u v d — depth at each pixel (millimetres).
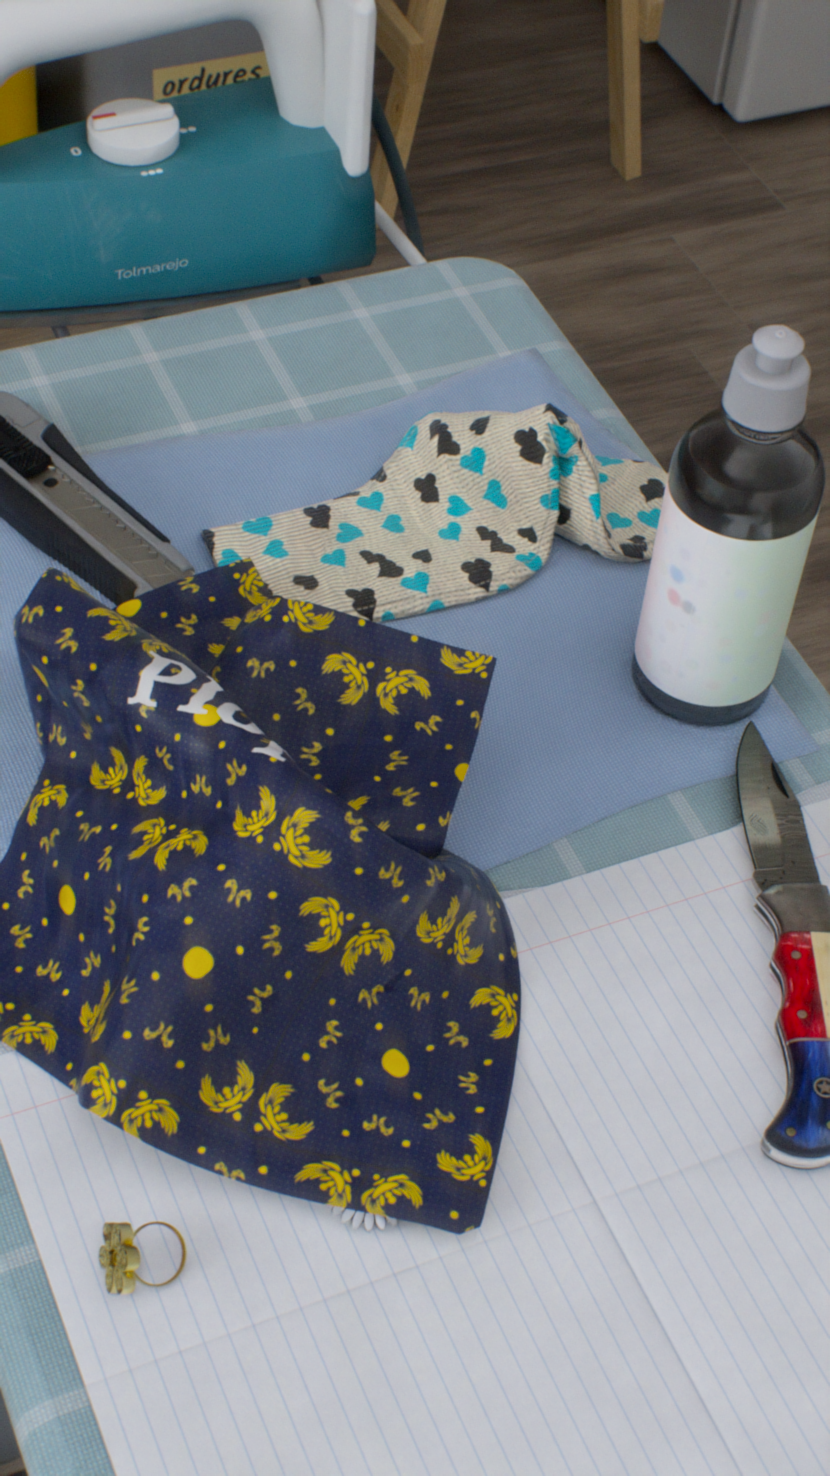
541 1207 677
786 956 731
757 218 2529
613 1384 639
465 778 795
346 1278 657
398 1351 642
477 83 2686
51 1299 647
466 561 859
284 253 999
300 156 986
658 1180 686
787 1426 634
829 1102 693
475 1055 709
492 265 1008
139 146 965
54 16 911
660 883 767
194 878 677
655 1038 723
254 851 675
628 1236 672
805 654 2051
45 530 847
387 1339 644
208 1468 614
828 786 803
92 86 2228
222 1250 660
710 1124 701
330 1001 692
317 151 989
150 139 969
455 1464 620
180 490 890
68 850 726
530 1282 660
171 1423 623
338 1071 692
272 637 745
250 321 968
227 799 693
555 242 2471
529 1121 698
